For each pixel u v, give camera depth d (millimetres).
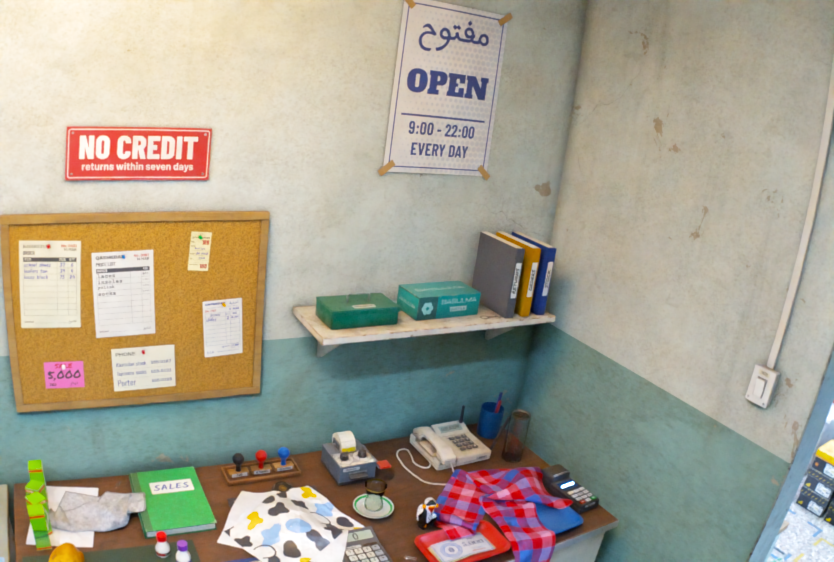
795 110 1311
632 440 1788
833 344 1246
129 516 1432
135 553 1313
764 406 1380
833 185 1240
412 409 2013
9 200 1266
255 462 1745
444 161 1792
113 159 1359
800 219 1321
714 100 1512
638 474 1764
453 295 1758
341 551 1440
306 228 1658
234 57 1432
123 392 1519
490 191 1906
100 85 1299
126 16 1279
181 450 1663
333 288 1749
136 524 1416
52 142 1282
